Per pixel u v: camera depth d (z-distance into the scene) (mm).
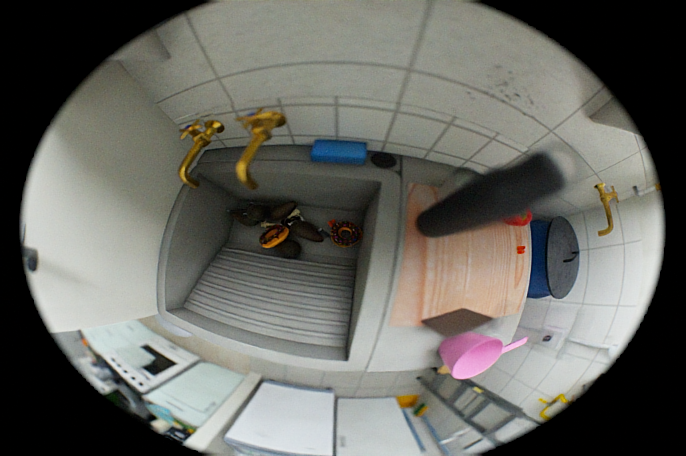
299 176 360
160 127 195
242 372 842
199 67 91
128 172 171
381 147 345
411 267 295
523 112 125
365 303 280
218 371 718
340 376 880
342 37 77
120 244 181
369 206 489
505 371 350
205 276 424
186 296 343
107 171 117
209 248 459
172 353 658
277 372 872
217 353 887
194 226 383
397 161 355
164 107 161
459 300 277
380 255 302
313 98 211
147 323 879
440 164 358
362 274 368
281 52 102
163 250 294
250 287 424
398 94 187
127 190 183
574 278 261
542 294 316
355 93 198
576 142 99
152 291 258
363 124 274
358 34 70
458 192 180
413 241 307
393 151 353
